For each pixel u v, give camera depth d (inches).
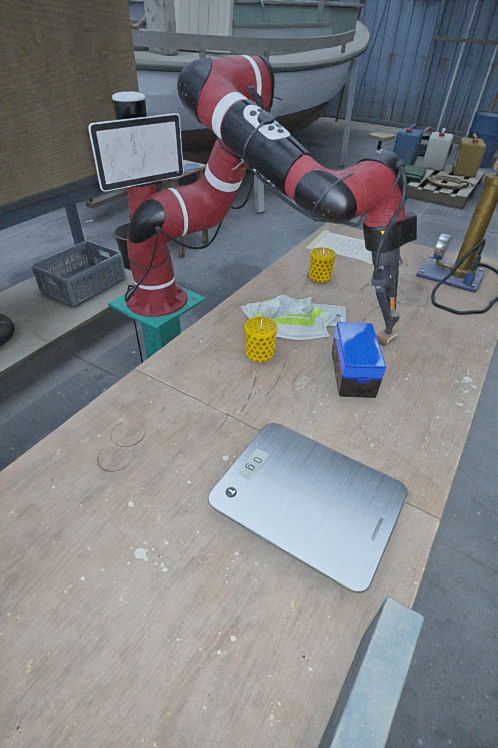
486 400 84.56
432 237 144.31
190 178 185.71
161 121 44.00
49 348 93.64
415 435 30.64
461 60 243.57
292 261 50.79
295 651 20.18
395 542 24.46
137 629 20.73
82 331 98.68
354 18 196.74
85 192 75.30
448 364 36.85
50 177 67.43
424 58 251.83
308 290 45.74
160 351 37.22
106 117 71.82
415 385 34.69
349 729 14.04
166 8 115.35
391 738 44.79
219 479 27.43
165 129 44.72
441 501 26.57
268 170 30.22
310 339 39.08
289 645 20.37
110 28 66.28
